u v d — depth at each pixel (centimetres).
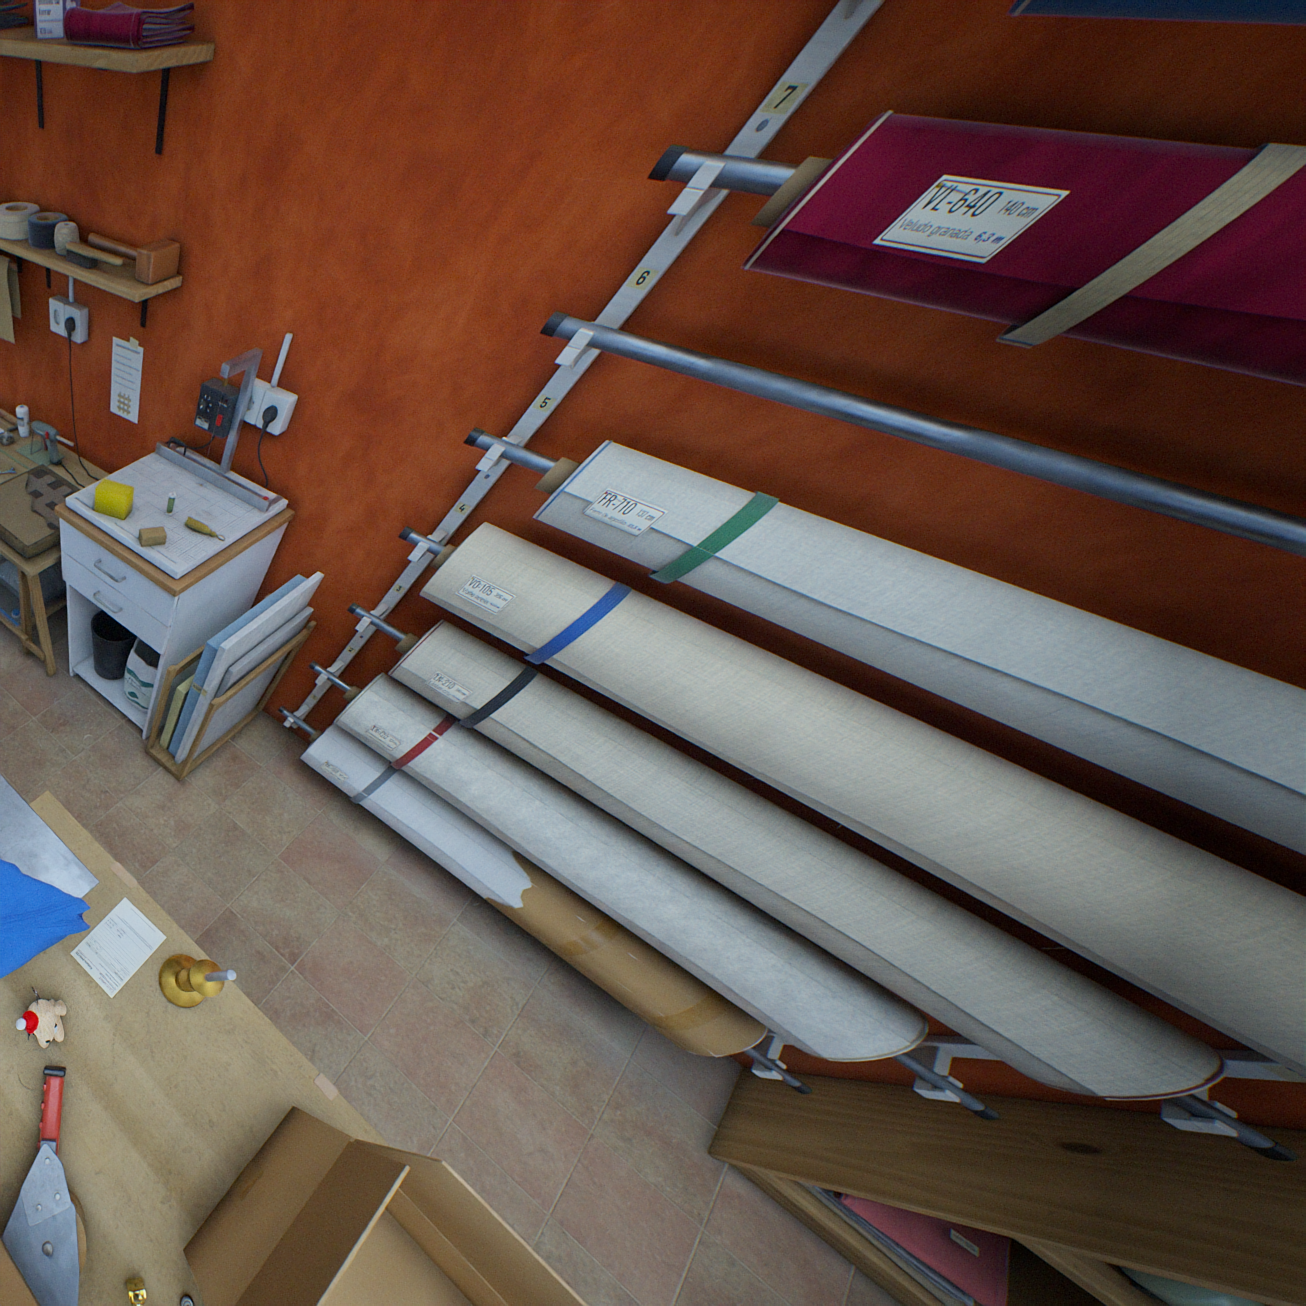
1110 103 48.1
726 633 83.0
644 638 85.7
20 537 156.6
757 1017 108.6
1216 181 41.3
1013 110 51.1
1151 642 55.9
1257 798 54.5
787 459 74.0
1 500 166.7
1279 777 52.8
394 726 135.3
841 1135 113.7
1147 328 46.0
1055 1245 83.9
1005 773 68.7
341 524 131.8
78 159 125.4
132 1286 57.1
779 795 98.1
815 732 76.6
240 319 119.6
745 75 59.8
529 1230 123.1
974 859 71.2
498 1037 144.4
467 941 158.1
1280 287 41.1
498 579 96.0
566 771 107.5
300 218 99.6
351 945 158.0
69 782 189.6
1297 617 55.4
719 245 67.7
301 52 85.8
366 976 153.3
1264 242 40.8
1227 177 41.0
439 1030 145.5
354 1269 58.3
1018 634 59.8
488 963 154.7
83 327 153.5
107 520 132.0
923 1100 108.2
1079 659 57.8
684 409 78.3
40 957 77.1
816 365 67.7
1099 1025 74.2
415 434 107.1
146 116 108.8
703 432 78.3
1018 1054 80.5
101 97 113.1
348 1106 66.9
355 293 100.2
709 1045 120.7
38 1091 68.2
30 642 206.2
